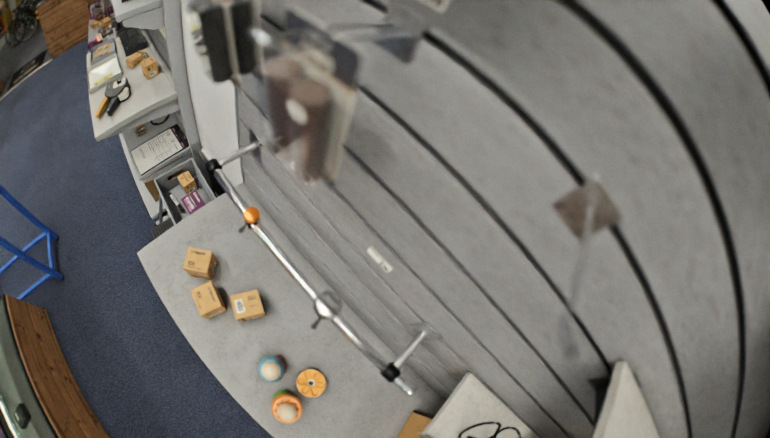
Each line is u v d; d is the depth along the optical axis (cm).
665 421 17.3
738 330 8.0
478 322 38.7
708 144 7.9
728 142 6.2
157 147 109.1
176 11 53.5
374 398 67.7
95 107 64.7
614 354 22.4
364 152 34.7
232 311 65.4
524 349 34.4
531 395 40.8
